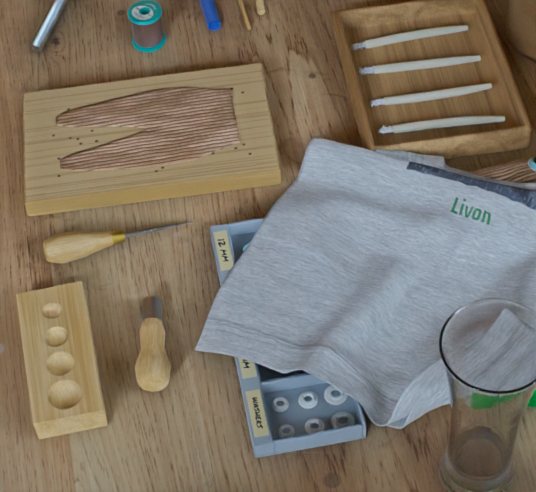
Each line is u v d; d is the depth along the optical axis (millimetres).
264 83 1151
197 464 951
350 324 988
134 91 1152
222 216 1088
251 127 1119
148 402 985
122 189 1086
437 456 946
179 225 1080
